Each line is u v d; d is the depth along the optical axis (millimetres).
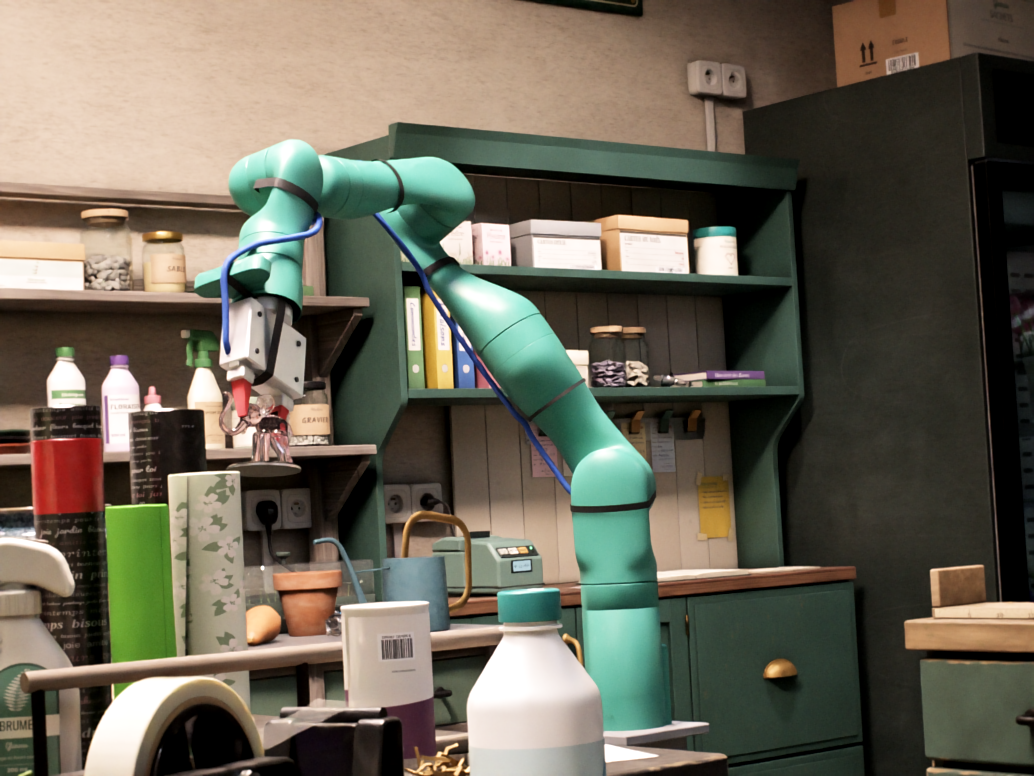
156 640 1657
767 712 4586
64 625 1678
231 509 1734
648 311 4954
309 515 4298
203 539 1720
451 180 2515
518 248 4533
